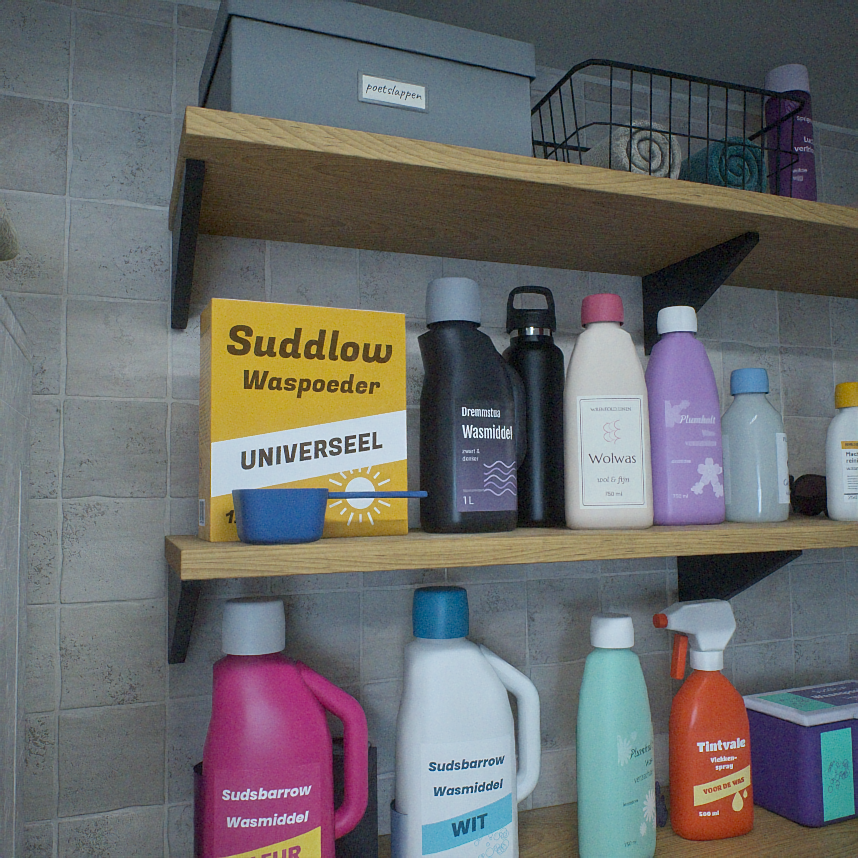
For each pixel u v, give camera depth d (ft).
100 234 2.766
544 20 3.104
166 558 2.622
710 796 2.828
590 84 3.539
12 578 2.042
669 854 2.733
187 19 2.930
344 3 2.340
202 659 2.773
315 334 2.447
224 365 2.329
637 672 2.704
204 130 2.100
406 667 2.580
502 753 2.519
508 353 2.975
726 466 3.150
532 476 2.892
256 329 2.375
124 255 2.788
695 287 3.208
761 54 3.360
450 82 2.473
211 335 2.323
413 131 2.411
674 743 2.891
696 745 2.840
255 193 2.504
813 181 3.313
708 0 2.984
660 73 2.753
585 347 2.726
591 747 2.619
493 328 3.273
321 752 2.319
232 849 2.226
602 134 3.539
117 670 2.675
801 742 2.942
